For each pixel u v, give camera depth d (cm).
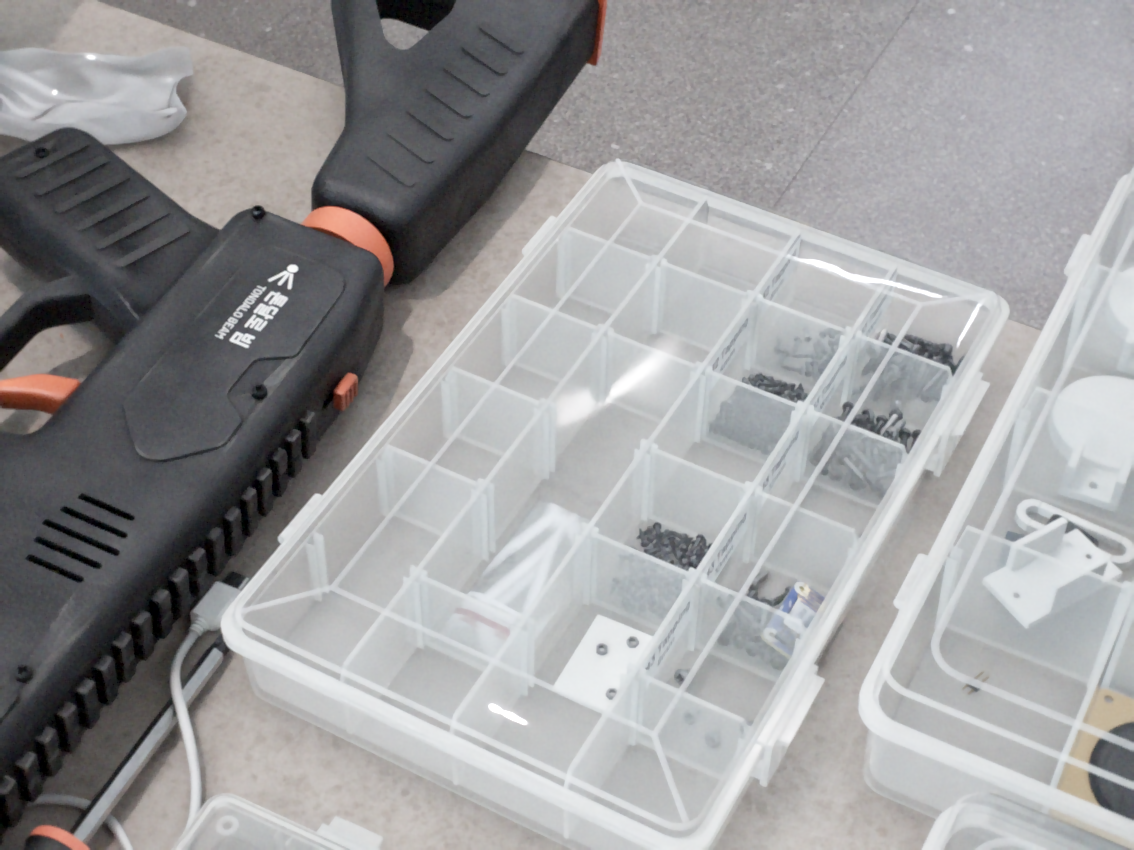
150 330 72.9
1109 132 205.8
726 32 216.8
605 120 205.8
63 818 64.7
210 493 68.1
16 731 61.2
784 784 66.0
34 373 78.6
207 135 89.0
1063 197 198.5
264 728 67.2
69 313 76.5
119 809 64.9
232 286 74.6
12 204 77.9
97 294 75.8
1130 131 206.0
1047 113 207.9
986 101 209.1
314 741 66.9
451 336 80.4
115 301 75.1
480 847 64.2
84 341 79.9
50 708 62.4
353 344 74.7
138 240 76.8
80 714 64.4
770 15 219.1
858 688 68.8
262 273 75.2
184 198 86.0
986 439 77.0
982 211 196.8
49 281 78.4
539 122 88.3
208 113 90.1
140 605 65.8
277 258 75.9
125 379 71.1
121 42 93.7
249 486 69.9
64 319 76.6
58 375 78.5
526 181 87.2
